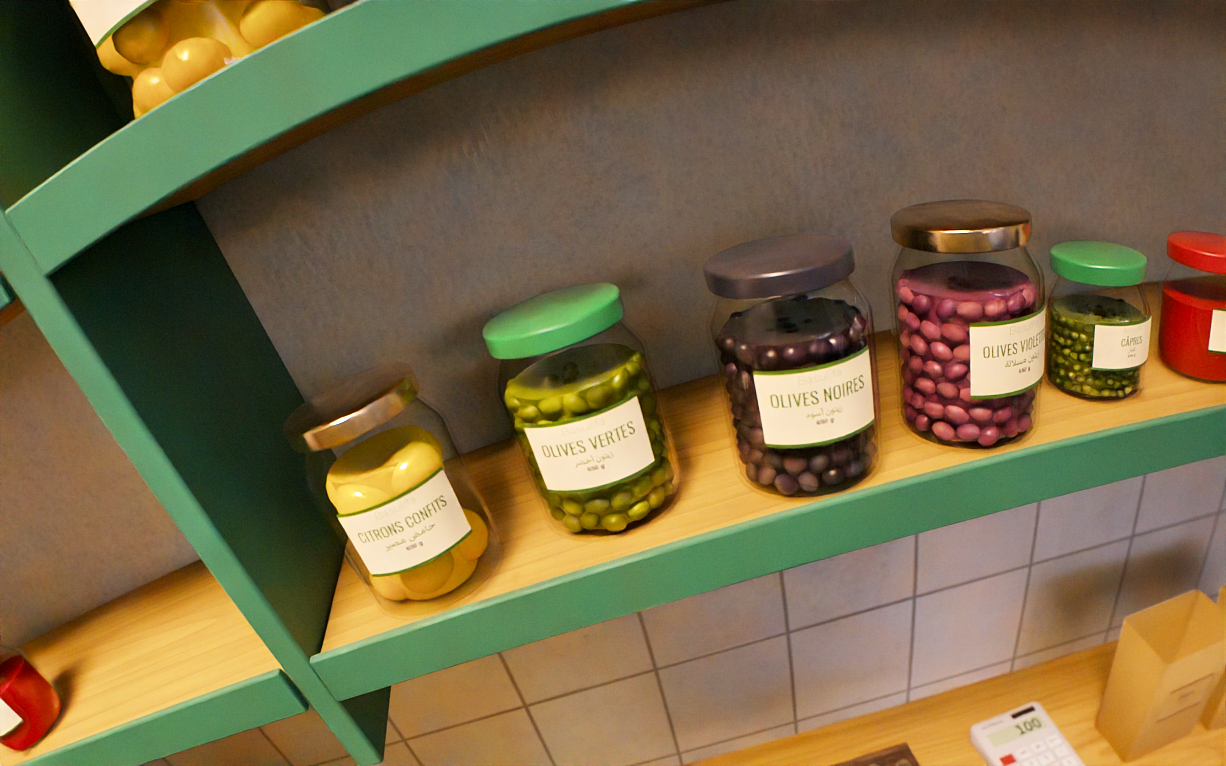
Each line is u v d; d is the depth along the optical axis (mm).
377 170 423
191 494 356
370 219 449
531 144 413
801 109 383
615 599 409
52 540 629
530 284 489
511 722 828
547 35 292
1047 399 369
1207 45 261
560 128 404
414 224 453
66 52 286
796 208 438
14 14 238
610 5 196
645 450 380
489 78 378
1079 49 303
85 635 644
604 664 767
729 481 423
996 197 409
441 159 420
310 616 460
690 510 416
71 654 628
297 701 461
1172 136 331
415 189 435
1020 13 296
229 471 401
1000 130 369
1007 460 336
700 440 468
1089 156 366
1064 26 293
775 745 852
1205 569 657
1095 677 722
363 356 527
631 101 389
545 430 370
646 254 471
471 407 562
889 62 347
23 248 252
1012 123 362
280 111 223
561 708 813
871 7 319
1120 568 664
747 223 450
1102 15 276
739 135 402
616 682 786
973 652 761
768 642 748
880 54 344
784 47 351
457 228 457
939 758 749
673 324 511
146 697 508
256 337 481
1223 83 279
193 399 377
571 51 364
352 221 449
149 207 246
